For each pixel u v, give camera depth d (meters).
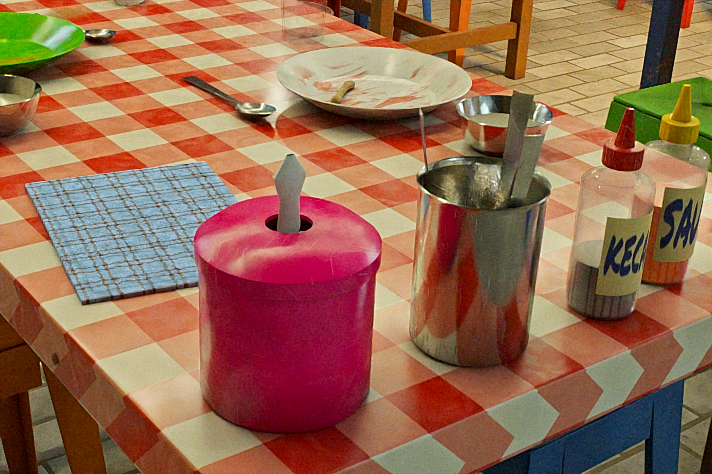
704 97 2.346
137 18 1.641
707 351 0.954
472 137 1.215
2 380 1.410
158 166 1.163
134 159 1.177
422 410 0.798
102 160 1.171
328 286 0.720
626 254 0.891
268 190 1.122
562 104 3.646
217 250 0.735
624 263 0.894
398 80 1.423
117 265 0.962
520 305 0.837
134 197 1.085
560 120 1.337
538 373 0.847
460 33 3.626
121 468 1.905
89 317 0.891
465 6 3.781
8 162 1.156
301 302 0.722
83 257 0.972
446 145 1.250
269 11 1.705
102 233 1.014
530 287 0.840
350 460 0.744
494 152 1.213
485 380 0.835
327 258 0.725
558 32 4.383
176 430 0.765
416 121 1.313
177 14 1.669
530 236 0.813
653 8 2.580
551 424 0.857
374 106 1.338
